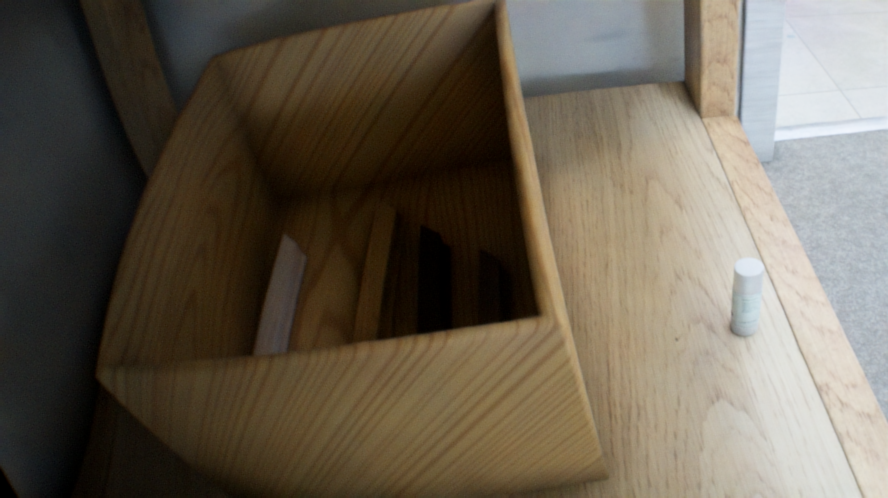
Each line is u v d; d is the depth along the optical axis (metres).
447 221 0.647
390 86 0.620
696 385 0.518
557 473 0.430
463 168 0.709
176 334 0.384
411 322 0.551
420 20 0.582
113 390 0.271
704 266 0.614
